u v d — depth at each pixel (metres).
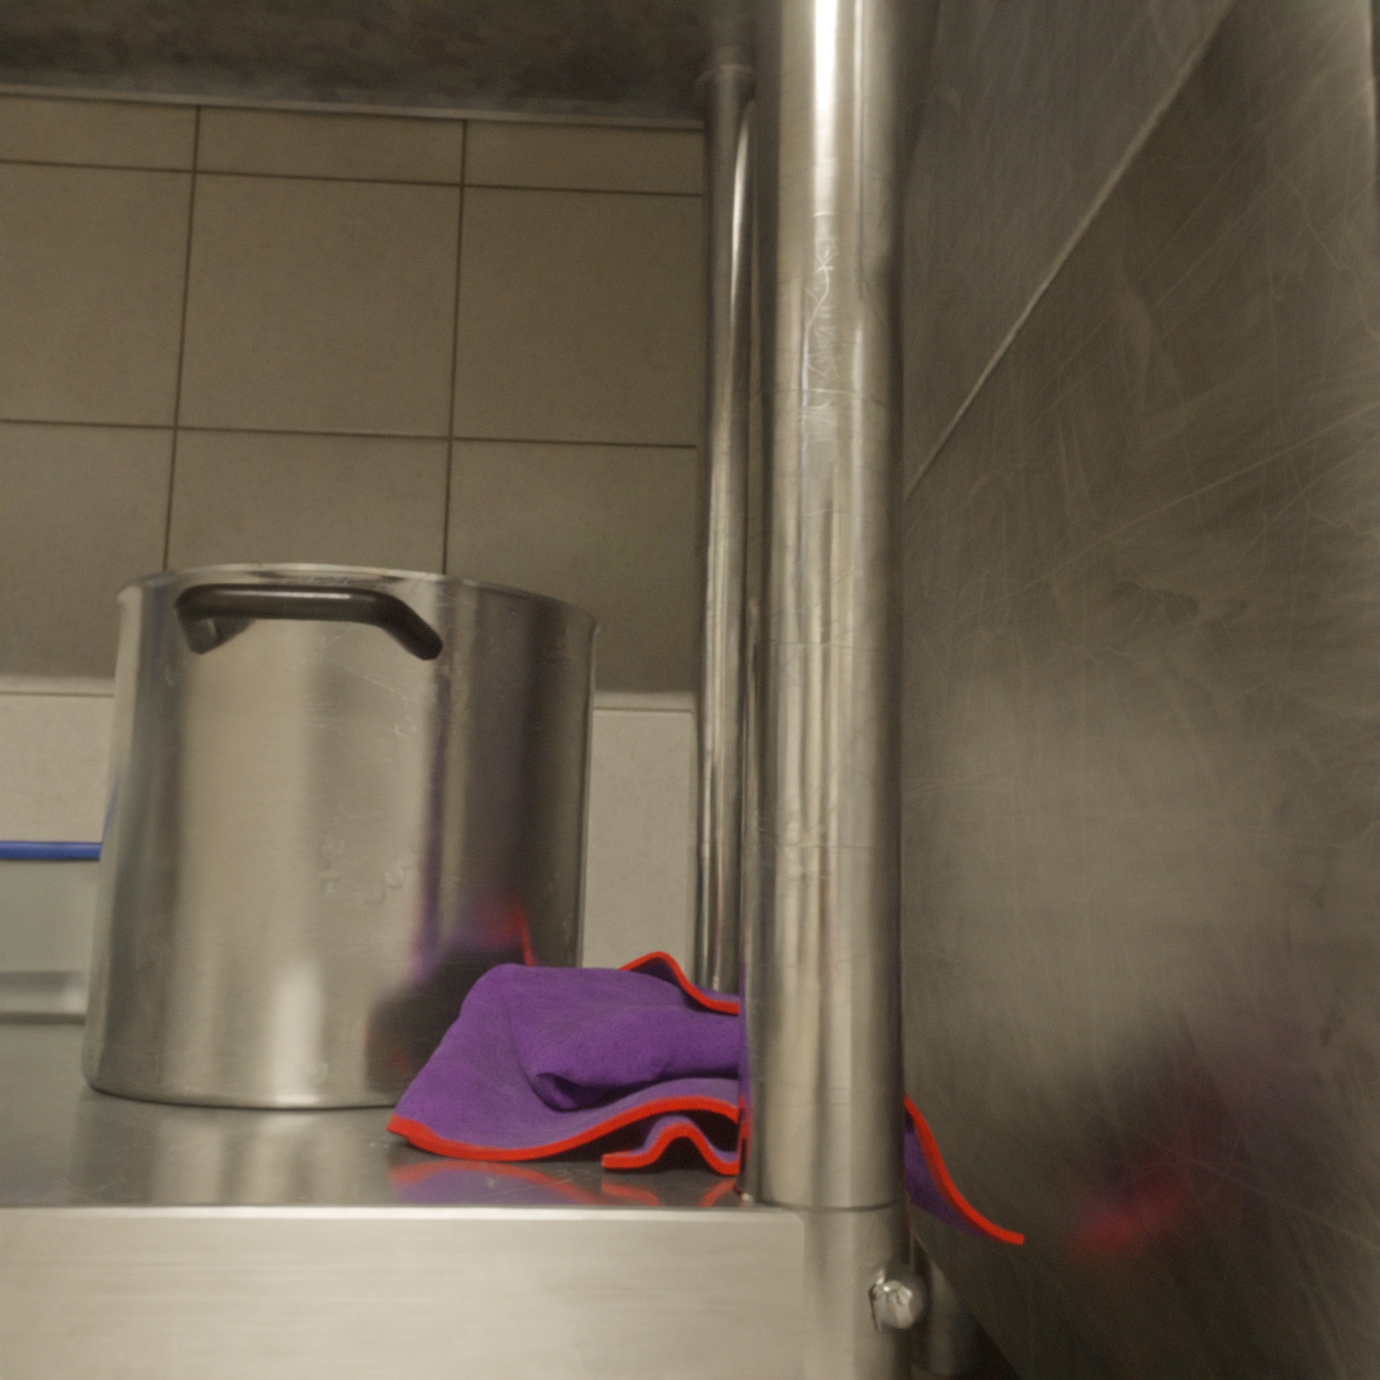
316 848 0.437
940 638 0.563
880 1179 0.314
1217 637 0.286
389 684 0.449
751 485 0.350
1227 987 0.277
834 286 0.342
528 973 0.435
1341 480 0.237
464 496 0.972
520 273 0.998
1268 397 0.266
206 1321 0.301
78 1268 0.301
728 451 0.903
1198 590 0.296
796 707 0.328
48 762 0.933
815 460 0.336
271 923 0.433
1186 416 0.306
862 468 0.337
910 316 0.655
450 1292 0.303
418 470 0.973
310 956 0.432
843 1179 0.310
